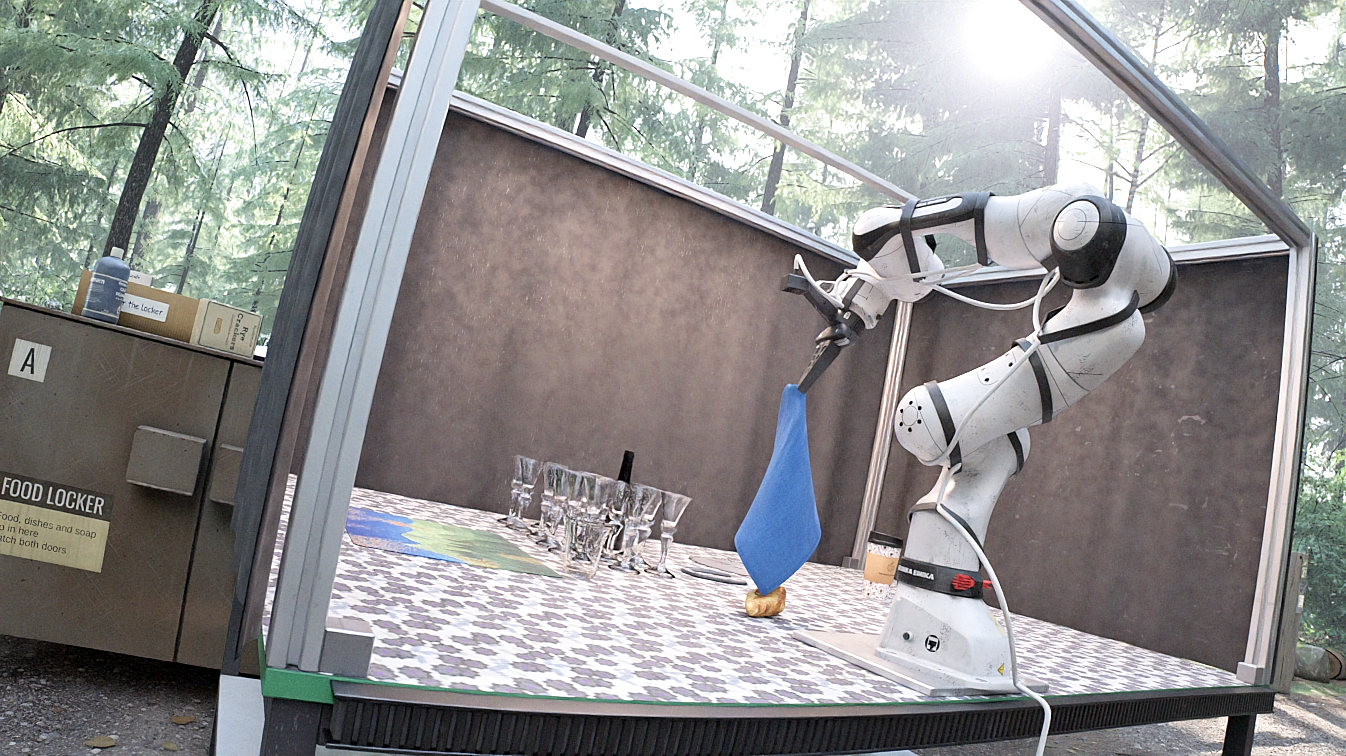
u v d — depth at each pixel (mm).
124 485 1748
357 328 575
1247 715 1357
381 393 1843
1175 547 1629
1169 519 1658
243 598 664
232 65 9079
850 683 886
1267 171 14803
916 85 21732
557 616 951
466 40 602
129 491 1753
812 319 2453
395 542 1191
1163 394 1751
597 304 2105
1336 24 29792
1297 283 1472
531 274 2028
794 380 2424
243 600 663
